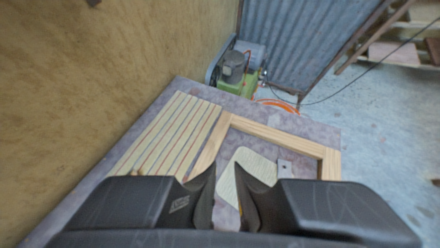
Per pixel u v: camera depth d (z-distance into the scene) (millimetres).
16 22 256
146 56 489
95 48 353
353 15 937
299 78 1358
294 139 470
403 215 1057
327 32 1035
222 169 443
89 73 359
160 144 484
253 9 1098
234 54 768
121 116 481
